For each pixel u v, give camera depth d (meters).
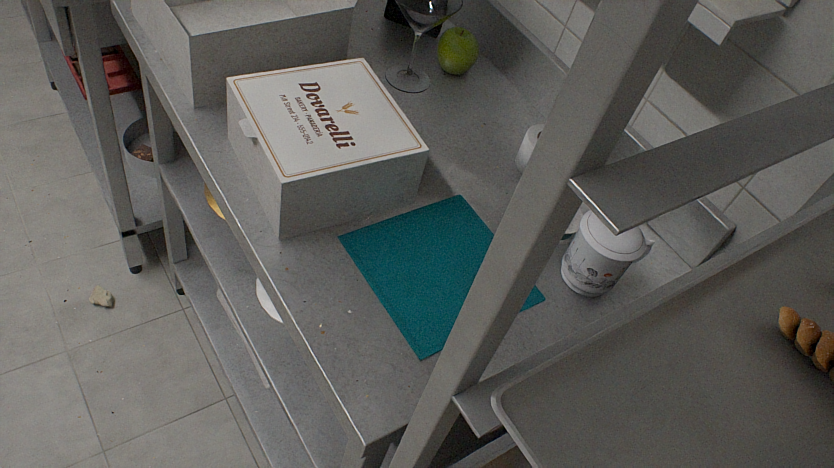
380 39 1.205
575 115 0.274
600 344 0.491
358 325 0.804
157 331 1.715
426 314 0.833
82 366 1.611
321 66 0.938
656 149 0.317
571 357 0.474
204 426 1.582
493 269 0.362
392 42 1.207
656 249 1.002
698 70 0.901
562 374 0.476
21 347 1.608
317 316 0.799
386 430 0.724
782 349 0.546
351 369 0.763
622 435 0.461
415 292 0.851
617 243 0.830
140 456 1.505
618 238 0.834
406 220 0.928
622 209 0.283
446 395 0.462
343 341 0.785
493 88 1.181
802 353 0.540
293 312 0.796
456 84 1.165
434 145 1.047
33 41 2.327
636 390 0.488
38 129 2.069
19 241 1.796
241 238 0.870
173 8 1.132
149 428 1.551
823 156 0.794
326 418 1.117
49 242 1.815
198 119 0.973
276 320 1.218
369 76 0.946
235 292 1.238
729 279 0.578
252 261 0.859
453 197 0.978
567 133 0.281
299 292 0.816
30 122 2.081
